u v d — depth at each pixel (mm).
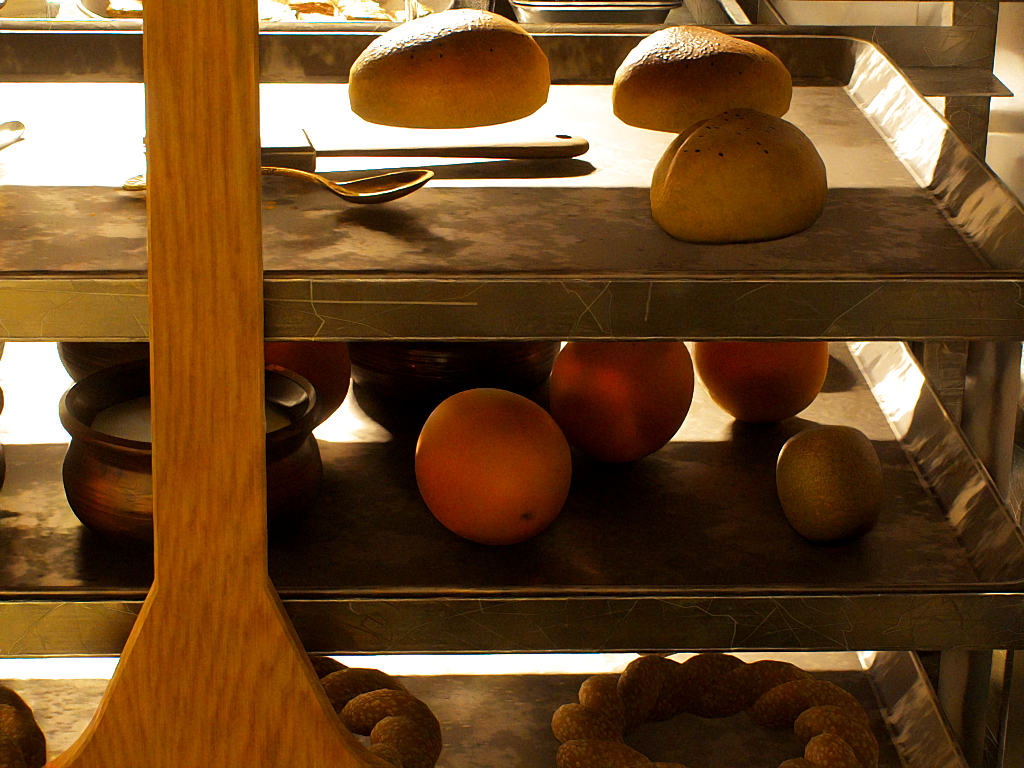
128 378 1127
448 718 1214
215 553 919
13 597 993
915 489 1155
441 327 949
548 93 1250
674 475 1164
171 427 901
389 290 943
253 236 879
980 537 1089
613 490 1146
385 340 950
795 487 1081
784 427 1223
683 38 1227
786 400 1201
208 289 884
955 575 1069
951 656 1558
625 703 1183
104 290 936
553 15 2222
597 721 1147
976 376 1496
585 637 997
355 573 1058
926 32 1362
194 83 859
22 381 1258
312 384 1111
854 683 1257
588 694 1176
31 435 1192
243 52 857
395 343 1221
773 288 952
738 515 1123
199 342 891
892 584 1015
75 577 1048
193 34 853
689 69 1210
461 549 1083
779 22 2143
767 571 1069
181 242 878
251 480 910
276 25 1339
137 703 937
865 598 999
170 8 850
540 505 1060
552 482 1061
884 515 1127
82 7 2190
